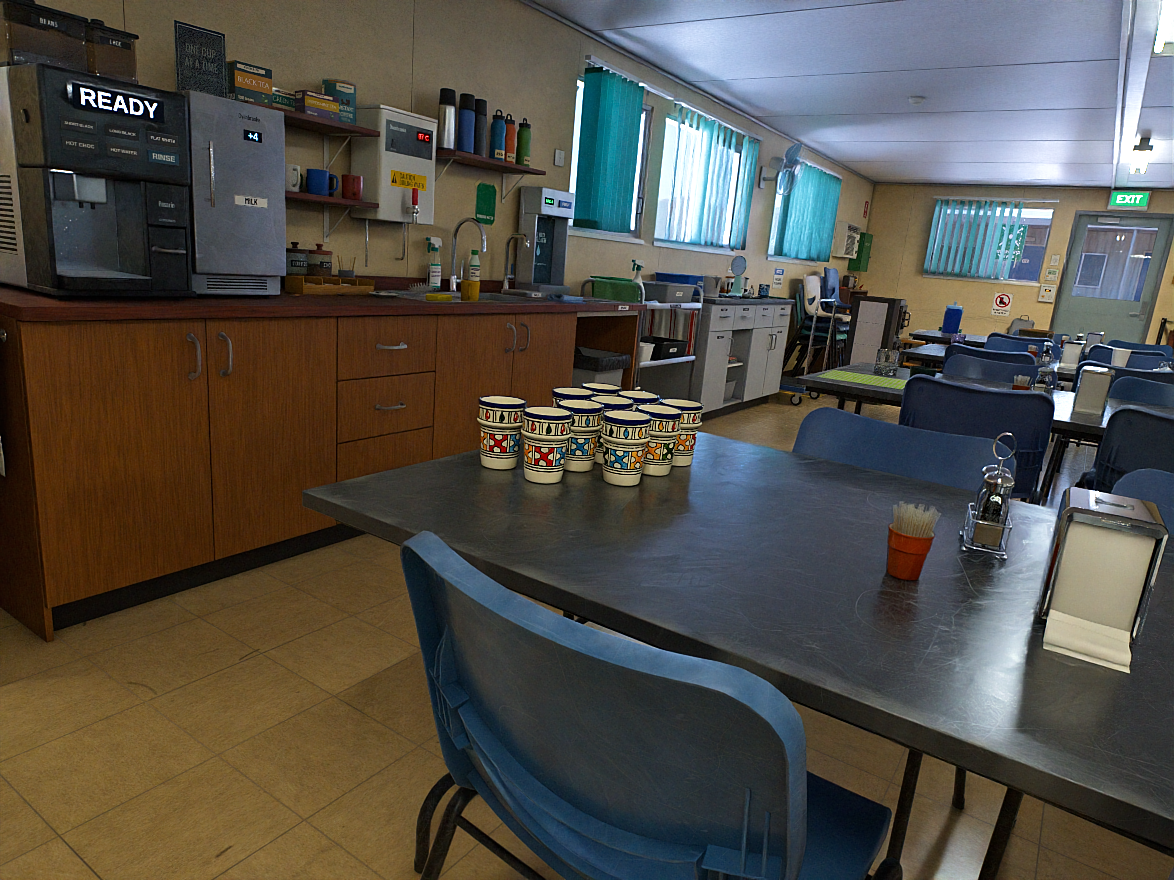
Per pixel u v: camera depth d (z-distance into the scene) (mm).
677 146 5117
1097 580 838
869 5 3450
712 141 5444
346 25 3005
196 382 2155
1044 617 867
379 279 3379
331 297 2763
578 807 717
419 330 2823
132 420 2030
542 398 3557
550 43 4019
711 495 1255
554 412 1274
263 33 2737
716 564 964
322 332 2471
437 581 776
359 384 2641
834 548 1059
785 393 7232
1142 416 2160
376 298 2900
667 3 3672
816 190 7558
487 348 3161
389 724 1777
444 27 3412
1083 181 8008
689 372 5290
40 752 1584
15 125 1887
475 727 792
